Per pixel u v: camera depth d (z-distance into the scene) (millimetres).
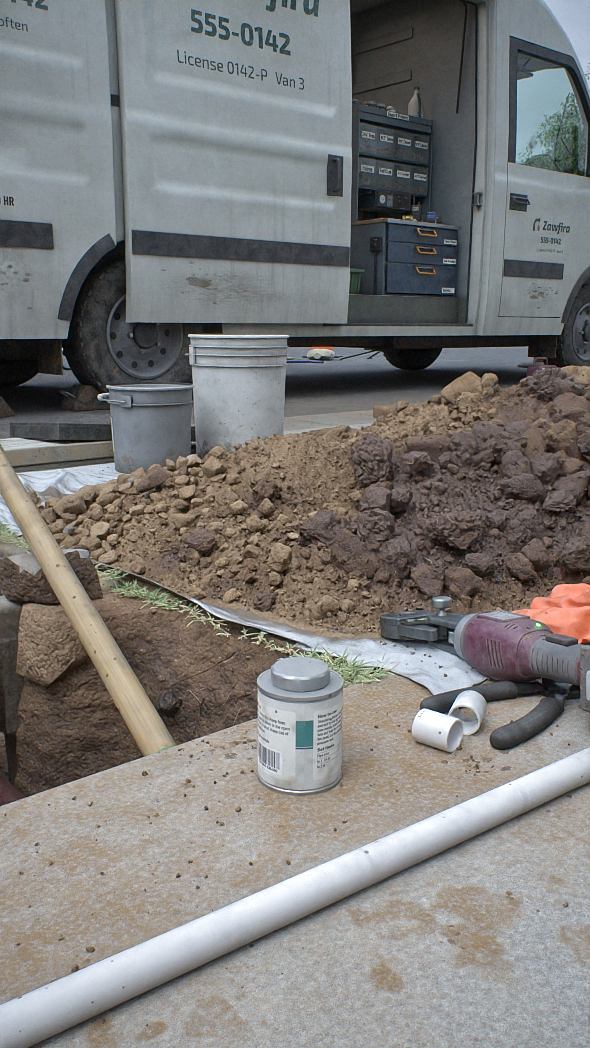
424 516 1481
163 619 1336
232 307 4496
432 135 5814
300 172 4617
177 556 1493
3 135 3638
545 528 1543
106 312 4154
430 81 5857
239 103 4314
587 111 6140
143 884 665
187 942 568
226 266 4420
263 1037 524
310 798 787
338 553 1343
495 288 5765
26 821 747
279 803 778
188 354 2652
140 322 4272
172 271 4232
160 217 4142
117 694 1111
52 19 3693
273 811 766
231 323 4583
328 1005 549
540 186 5879
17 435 2895
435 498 1539
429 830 694
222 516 1566
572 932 617
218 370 2600
